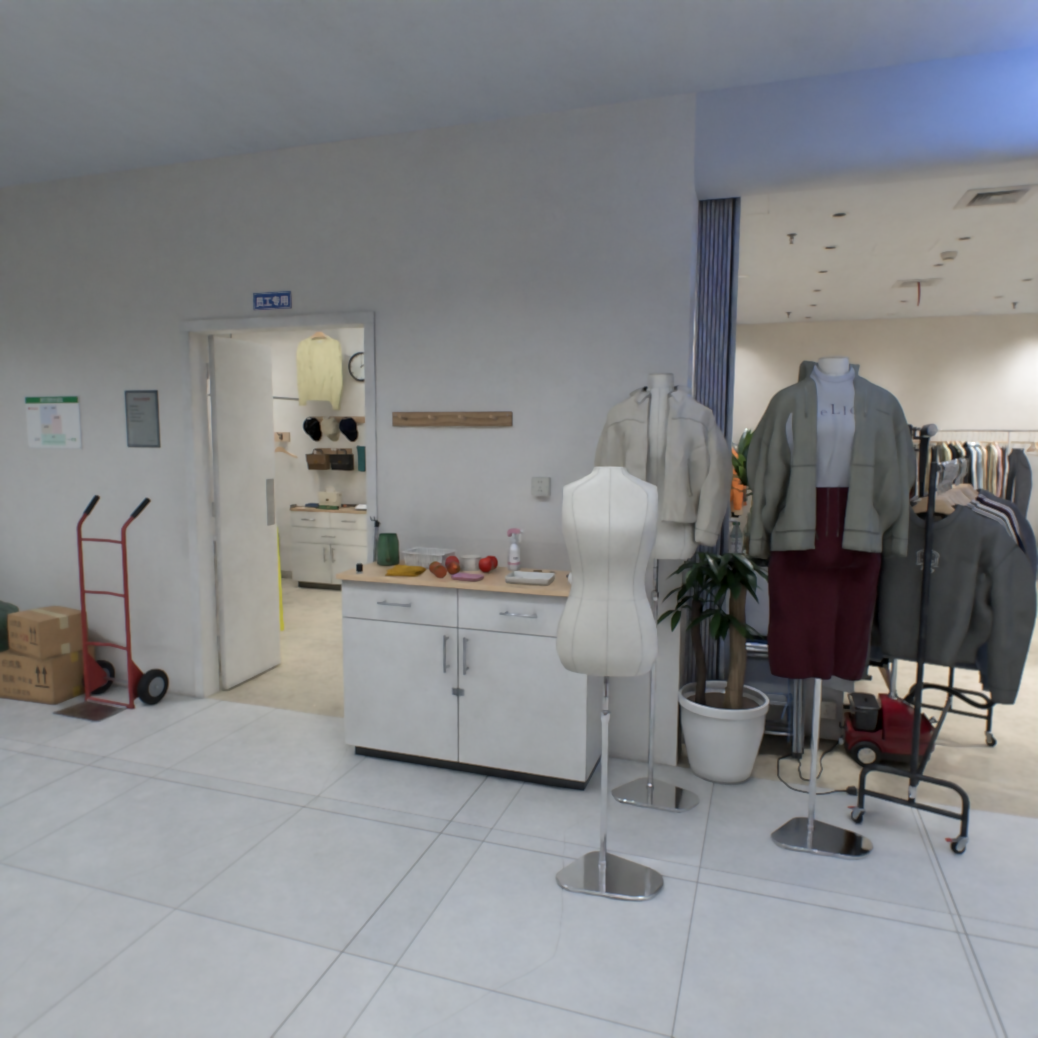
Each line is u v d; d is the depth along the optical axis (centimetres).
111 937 228.3
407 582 330.7
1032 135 280.9
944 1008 202.0
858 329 858.4
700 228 344.3
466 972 214.4
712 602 359.6
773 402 274.1
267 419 472.9
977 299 725.6
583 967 216.7
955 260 565.0
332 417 741.9
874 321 852.4
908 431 273.8
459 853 275.0
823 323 869.5
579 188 335.8
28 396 453.6
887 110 294.3
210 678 437.9
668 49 281.0
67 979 210.7
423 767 345.5
